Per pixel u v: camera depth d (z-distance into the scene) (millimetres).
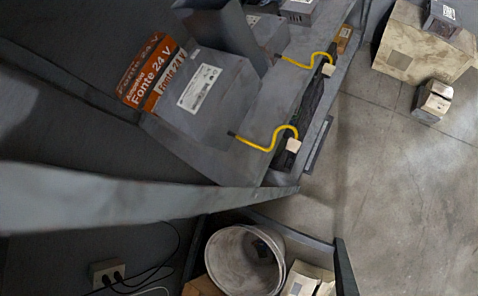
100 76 193
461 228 750
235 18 208
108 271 199
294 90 345
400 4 670
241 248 692
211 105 242
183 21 219
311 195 799
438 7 562
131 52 252
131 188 72
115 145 273
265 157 308
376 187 813
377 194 804
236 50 264
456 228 751
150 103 290
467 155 861
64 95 121
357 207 787
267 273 625
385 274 693
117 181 61
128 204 70
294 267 618
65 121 131
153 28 282
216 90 249
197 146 310
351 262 713
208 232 724
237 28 221
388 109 924
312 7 360
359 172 832
